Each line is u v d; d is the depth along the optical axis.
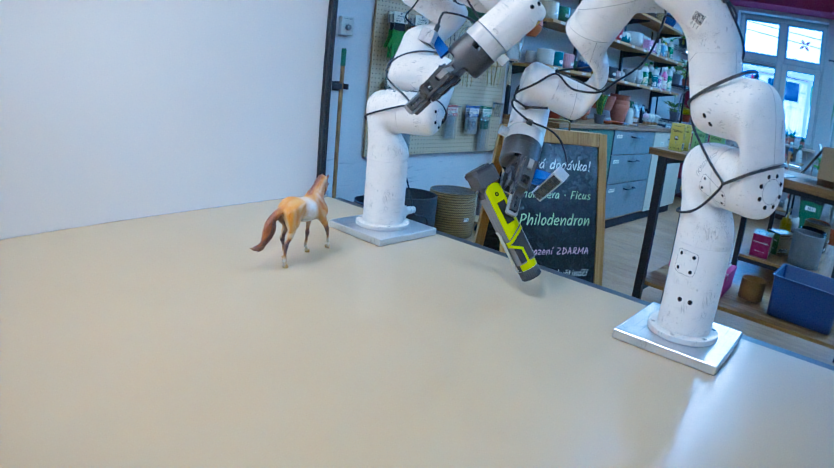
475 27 0.947
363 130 3.100
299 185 1.609
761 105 0.669
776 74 6.040
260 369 0.699
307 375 0.700
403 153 1.280
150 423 0.553
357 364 0.741
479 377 0.739
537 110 1.082
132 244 1.087
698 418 0.665
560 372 0.768
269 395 0.645
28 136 1.011
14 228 1.033
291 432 0.582
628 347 0.860
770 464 0.562
